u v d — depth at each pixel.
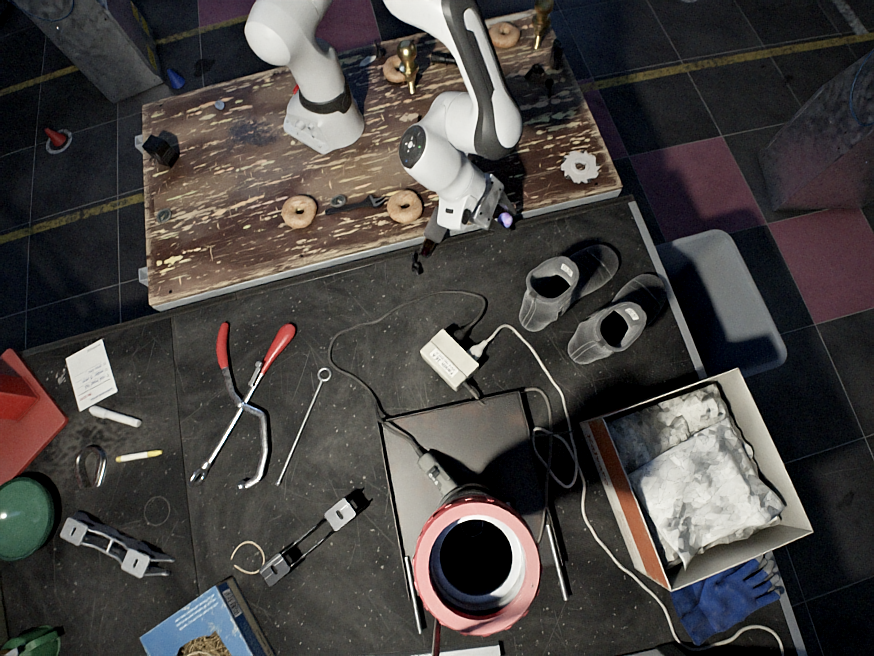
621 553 0.849
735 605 0.787
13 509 0.899
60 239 1.990
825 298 1.763
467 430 0.907
